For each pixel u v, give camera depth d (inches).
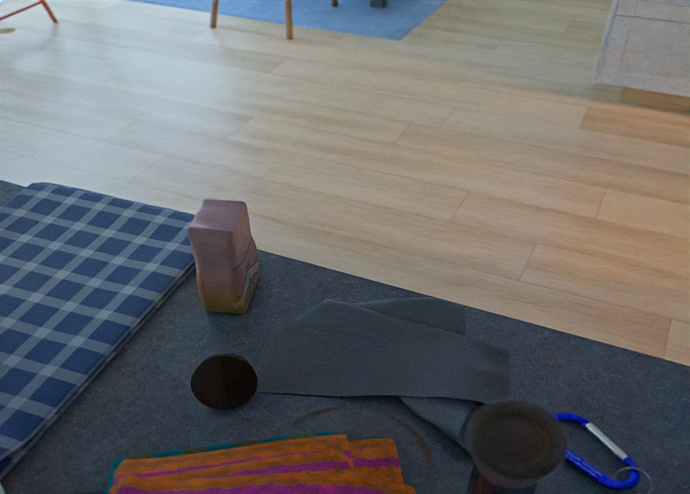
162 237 25.79
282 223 82.94
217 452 18.02
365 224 82.57
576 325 68.84
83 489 17.78
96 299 23.15
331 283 23.97
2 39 130.01
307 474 16.60
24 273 24.27
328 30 131.46
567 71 115.79
